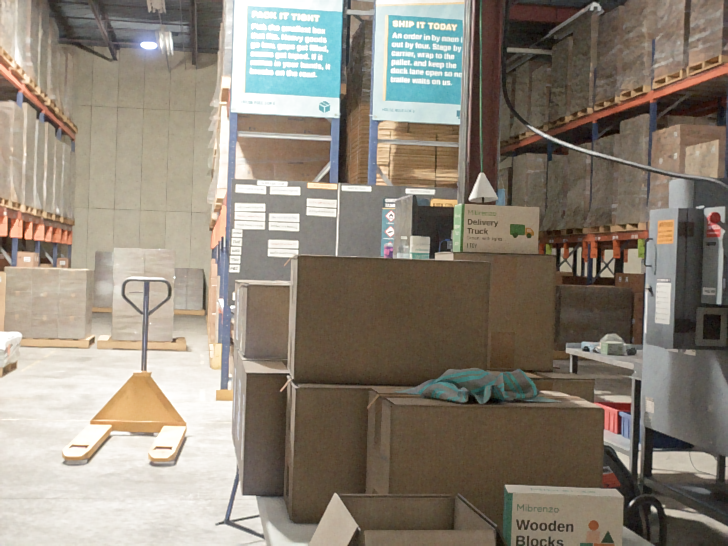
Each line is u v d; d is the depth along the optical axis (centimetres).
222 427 880.0
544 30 2393.3
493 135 632.0
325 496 236.5
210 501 607.6
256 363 284.9
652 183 1653.4
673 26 1597.3
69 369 1289.5
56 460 713.5
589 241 1924.7
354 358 242.5
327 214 1109.6
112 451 753.8
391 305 243.2
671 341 483.0
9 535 519.2
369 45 1142.0
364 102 1140.3
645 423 588.1
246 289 300.5
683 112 1820.4
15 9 1685.4
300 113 1110.1
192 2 2106.2
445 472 212.6
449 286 244.6
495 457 214.0
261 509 252.1
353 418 237.1
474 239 300.4
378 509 197.0
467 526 189.6
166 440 759.8
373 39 1121.4
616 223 1815.5
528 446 215.0
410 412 211.3
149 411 827.5
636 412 642.0
